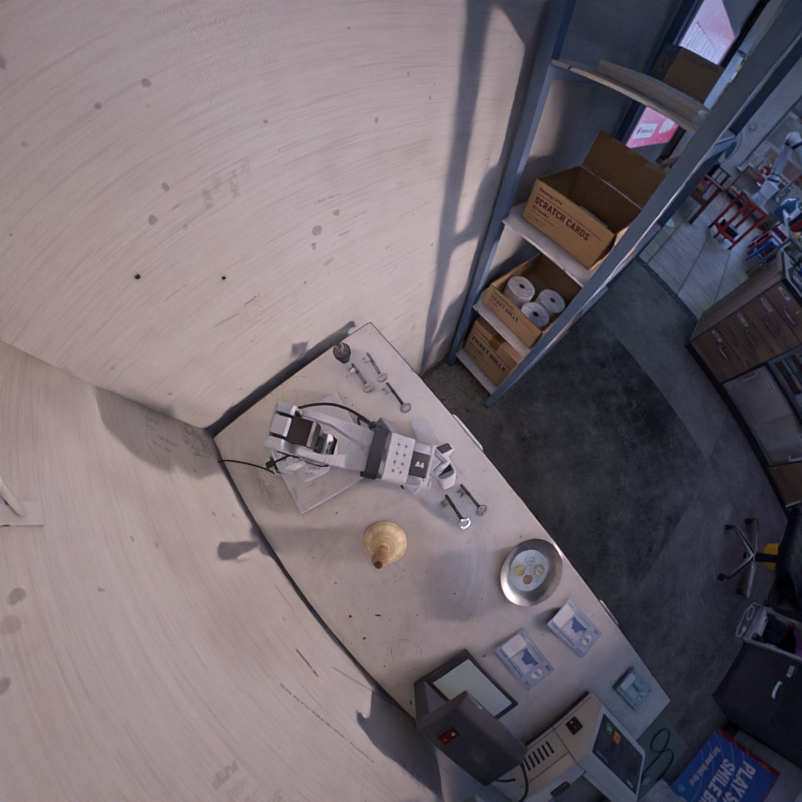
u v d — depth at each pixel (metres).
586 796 0.196
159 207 0.202
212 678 0.181
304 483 0.509
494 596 0.446
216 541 0.366
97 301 0.218
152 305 0.283
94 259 0.185
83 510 0.178
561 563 0.439
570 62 0.239
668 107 0.183
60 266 0.158
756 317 0.859
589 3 0.161
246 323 0.435
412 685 0.392
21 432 0.141
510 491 0.509
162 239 0.232
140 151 0.145
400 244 0.526
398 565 0.474
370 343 0.617
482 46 0.213
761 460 1.126
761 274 0.853
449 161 0.398
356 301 0.596
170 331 0.334
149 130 0.136
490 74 0.261
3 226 0.092
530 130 0.361
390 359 0.603
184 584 0.249
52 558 0.120
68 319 0.200
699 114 0.159
